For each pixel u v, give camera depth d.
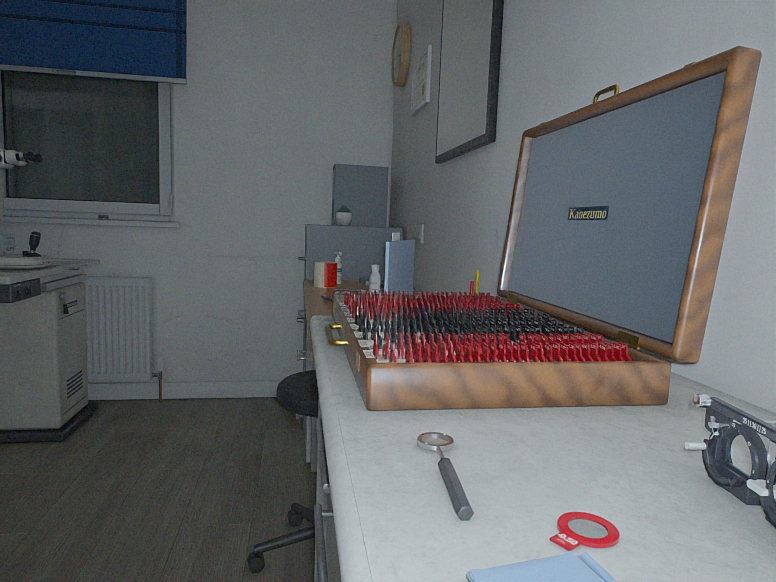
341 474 0.417
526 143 1.108
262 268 3.059
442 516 0.359
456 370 0.563
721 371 0.678
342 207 2.664
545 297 0.970
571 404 0.590
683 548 0.333
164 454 2.336
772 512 0.354
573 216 0.906
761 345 0.620
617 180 0.793
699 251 0.593
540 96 1.200
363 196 2.829
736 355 0.655
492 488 0.400
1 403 2.396
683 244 0.642
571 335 0.686
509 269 1.136
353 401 0.584
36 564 1.576
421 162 2.347
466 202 1.712
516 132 1.329
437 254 2.053
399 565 0.306
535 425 0.533
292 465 2.277
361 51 3.002
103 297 2.849
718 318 0.684
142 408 2.883
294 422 2.765
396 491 0.390
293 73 2.957
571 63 1.065
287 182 3.023
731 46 0.671
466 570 0.303
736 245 0.658
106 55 2.731
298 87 2.970
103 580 1.518
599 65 0.966
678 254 0.649
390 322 0.881
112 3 2.715
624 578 0.302
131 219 3.020
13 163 2.078
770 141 0.613
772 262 0.608
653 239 0.697
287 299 3.104
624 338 0.699
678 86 0.686
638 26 0.856
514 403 0.578
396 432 0.502
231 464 2.265
